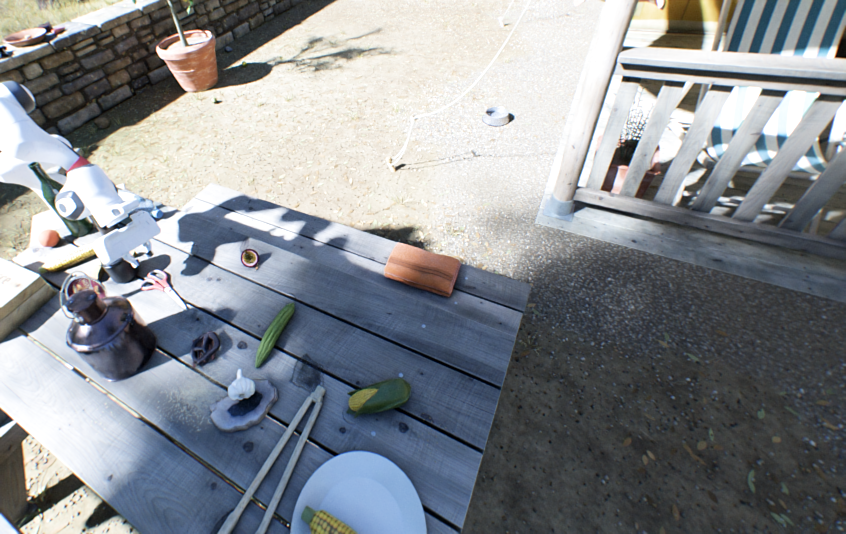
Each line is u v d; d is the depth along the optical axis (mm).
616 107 1903
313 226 1837
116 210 1160
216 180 2937
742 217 1935
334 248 1724
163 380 1038
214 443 913
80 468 906
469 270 1565
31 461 1645
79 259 1369
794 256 1976
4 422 1359
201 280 1273
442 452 852
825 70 1449
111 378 1041
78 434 961
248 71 4349
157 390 1020
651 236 2149
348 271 1625
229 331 1125
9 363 1125
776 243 1897
